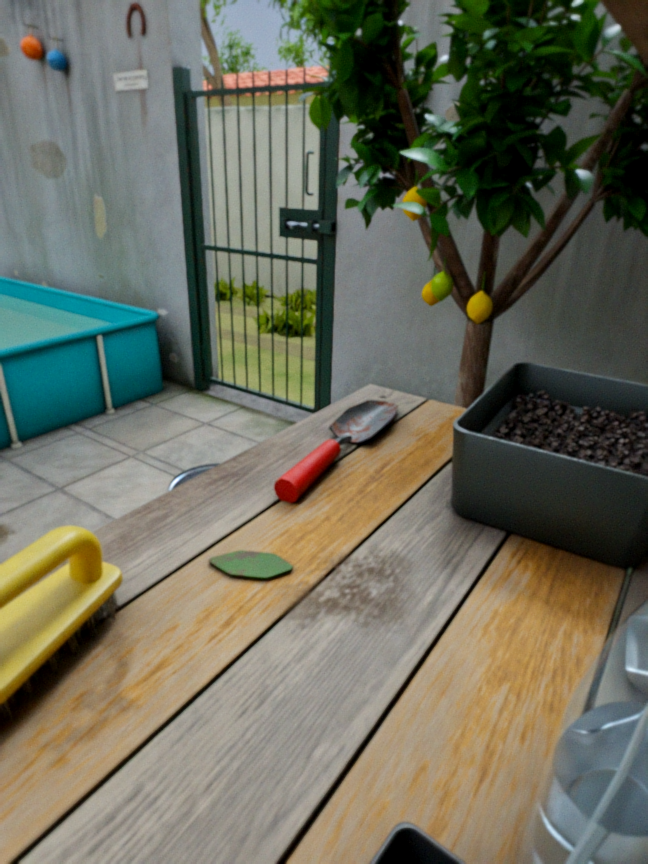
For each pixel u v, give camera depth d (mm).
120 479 2268
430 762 330
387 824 297
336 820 298
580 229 1814
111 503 2106
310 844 287
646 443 600
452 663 399
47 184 3358
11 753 326
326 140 2221
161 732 344
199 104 2713
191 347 3107
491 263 1241
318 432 745
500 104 949
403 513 574
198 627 423
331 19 1019
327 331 2538
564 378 705
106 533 527
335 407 826
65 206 3329
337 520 559
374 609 447
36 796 303
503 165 987
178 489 603
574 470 481
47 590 403
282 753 333
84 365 2701
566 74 933
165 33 2484
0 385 2365
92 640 408
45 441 2556
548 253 1445
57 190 3321
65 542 381
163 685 374
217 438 2638
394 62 1181
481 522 559
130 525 540
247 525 547
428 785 317
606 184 1377
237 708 360
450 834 293
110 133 2901
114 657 394
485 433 631
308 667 392
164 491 2196
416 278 2203
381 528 549
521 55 904
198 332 3034
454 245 1372
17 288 3732
